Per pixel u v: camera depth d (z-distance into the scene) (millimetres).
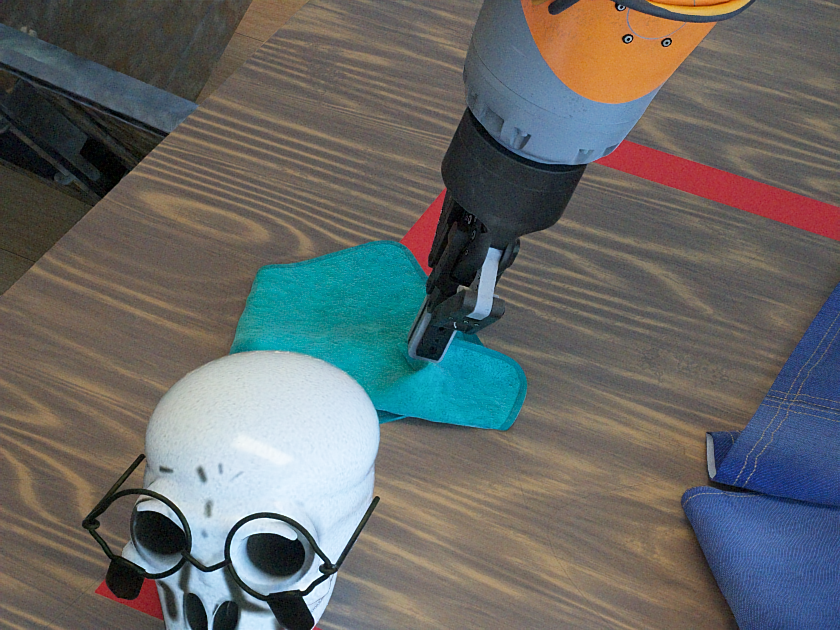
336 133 1436
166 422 1031
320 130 1439
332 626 1106
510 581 1127
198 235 1355
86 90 1987
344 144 1426
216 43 2778
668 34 1034
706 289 1306
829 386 1222
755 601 1072
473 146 1122
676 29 1033
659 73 1063
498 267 1150
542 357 1261
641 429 1213
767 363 1254
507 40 1063
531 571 1133
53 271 1330
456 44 1515
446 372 1234
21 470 1197
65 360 1267
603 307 1295
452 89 1473
